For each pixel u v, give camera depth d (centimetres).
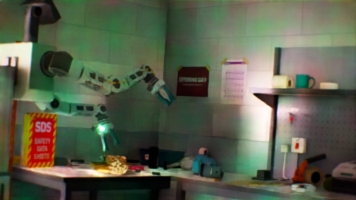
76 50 433.2
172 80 481.5
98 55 446.2
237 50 440.8
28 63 307.7
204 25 463.2
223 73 447.8
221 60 450.1
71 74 309.9
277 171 409.7
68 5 427.3
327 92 358.4
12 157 360.1
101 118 369.6
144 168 424.4
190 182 373.0
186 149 467.1
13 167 365.0
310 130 394.8
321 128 390.5
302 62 402.2
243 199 350.5
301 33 405.6
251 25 433.8
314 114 393.6
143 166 406.2
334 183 335.5
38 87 311.0
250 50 433.1
